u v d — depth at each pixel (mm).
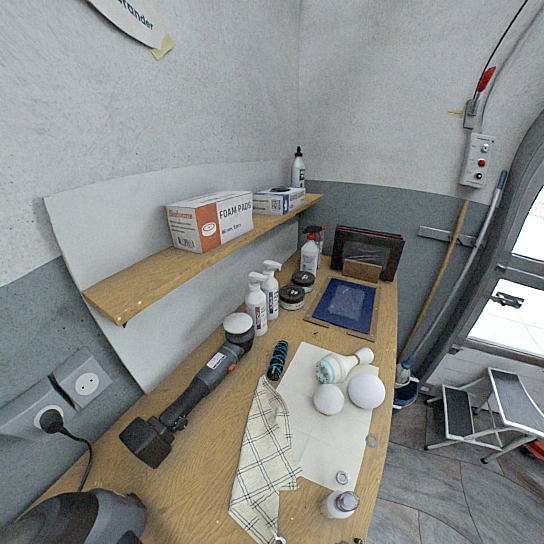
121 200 333
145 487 303
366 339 636
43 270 257
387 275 898
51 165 225
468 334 957
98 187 289
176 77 357
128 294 295
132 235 370
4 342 211
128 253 372
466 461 860
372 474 332
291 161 898
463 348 1001
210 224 404
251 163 647
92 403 369
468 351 992
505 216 621
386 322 704
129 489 292
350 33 610
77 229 277
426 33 516
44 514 152
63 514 153
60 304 294
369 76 686
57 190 248
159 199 402
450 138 665
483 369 982
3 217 189
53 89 197
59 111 208
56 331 291
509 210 595
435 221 855
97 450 345
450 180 745
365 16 558
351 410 454
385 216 957
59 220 247
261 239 832
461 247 843
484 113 540
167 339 512
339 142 890
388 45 580
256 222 596
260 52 544
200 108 446
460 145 657
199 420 440
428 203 836
